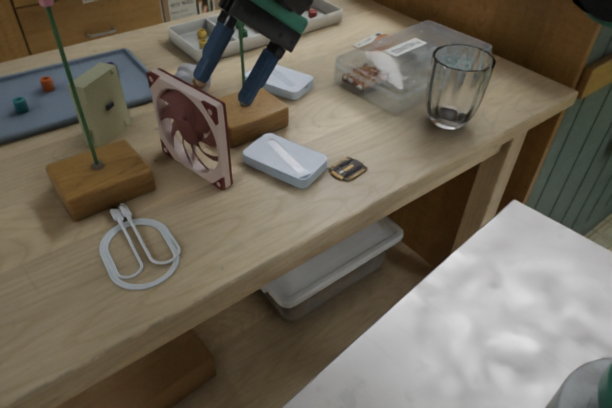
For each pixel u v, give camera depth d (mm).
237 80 840
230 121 685
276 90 802
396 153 696
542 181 1060
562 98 818
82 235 565
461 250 561
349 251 1099
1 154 672
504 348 470
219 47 477
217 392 976
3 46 1881
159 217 589
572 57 856
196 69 490
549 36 874
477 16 970
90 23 2031
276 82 807
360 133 731
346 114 769
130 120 741
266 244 560
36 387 432
